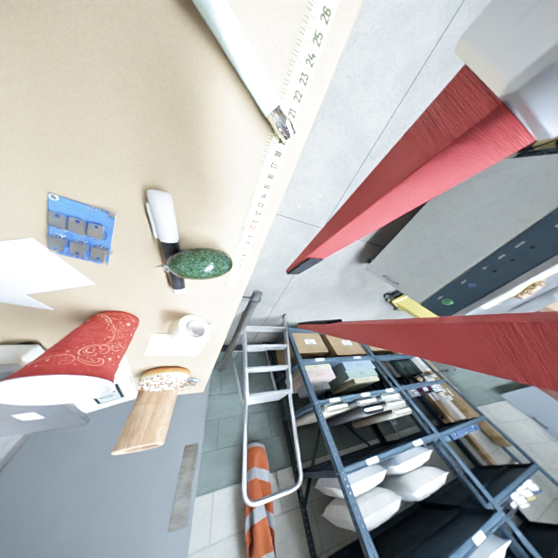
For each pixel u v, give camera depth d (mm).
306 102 121
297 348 1520
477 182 808
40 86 96
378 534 1043
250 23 95
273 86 113
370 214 61
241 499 1016
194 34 94
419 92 723
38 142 110
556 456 1592
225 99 113
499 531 921
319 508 1078
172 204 143
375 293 1784
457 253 820
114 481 868
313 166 843
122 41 91
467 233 802
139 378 379
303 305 1684
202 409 1250
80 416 340
